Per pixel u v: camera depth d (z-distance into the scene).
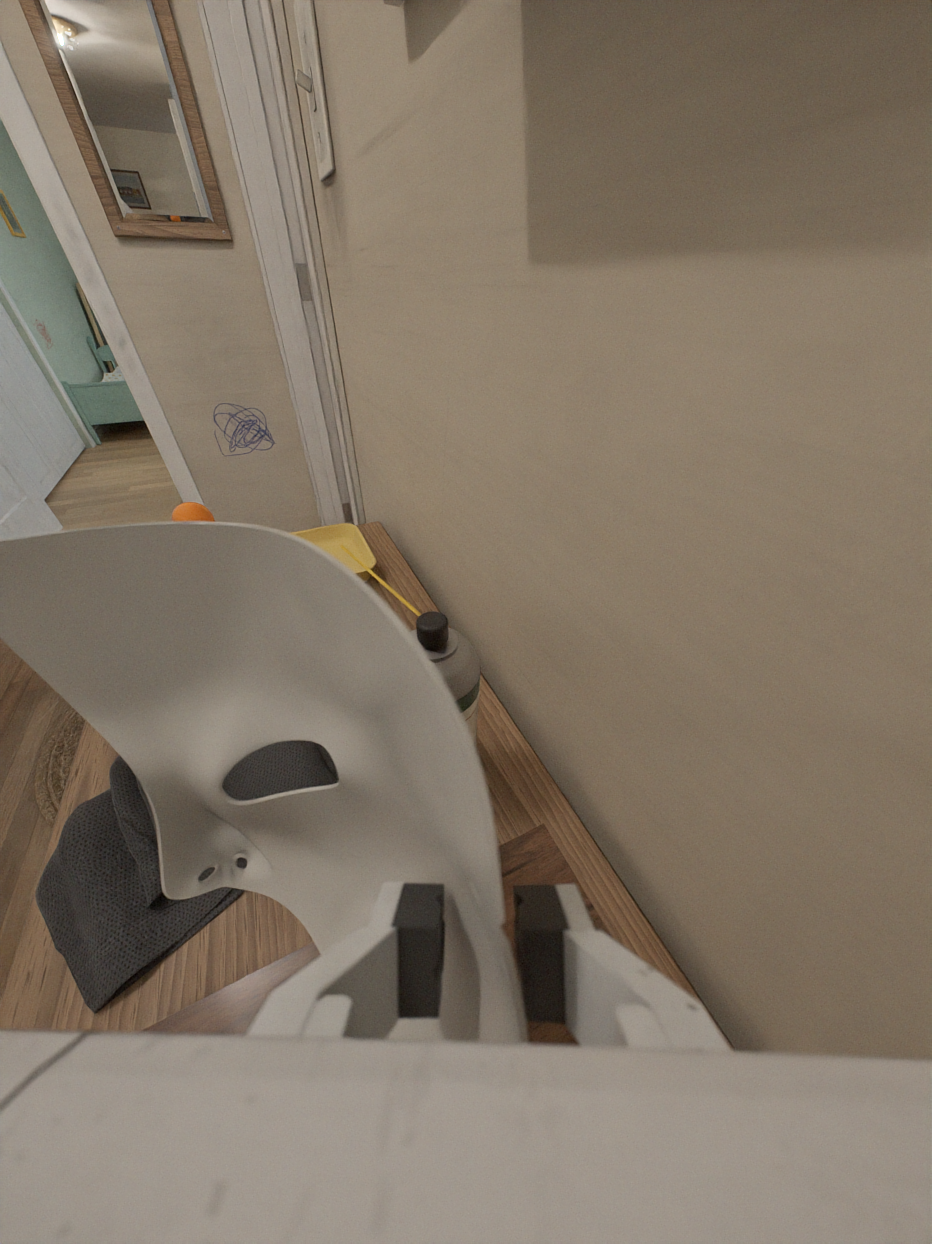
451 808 0.072
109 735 0.123
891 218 0.091
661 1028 0.057
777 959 0.175
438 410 0.343
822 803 0.140
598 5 0.136
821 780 0.138
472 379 0.277
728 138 0.114
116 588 0.113
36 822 1.019
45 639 0.113
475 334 0.259
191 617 0.119
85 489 2.624
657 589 0.180
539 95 0.167
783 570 0.131
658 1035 0.056
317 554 0.078
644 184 0.138
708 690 0.170
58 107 0.929
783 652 0.138
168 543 0.107
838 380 0.106
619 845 0.267
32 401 2.667
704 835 0.195
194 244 1.137
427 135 0.248
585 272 0.169
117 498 2.519
